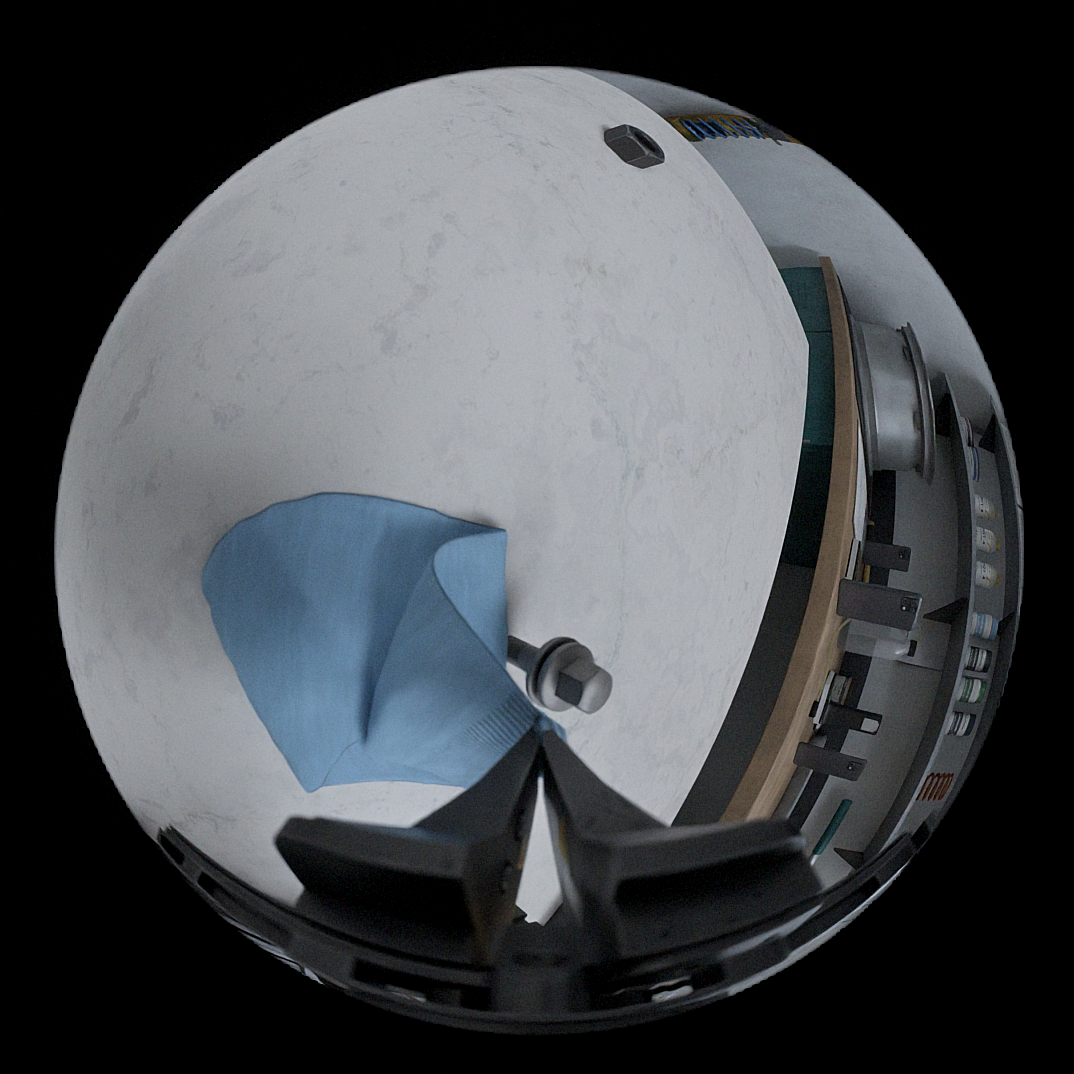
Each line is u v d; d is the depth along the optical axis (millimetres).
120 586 74
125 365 58
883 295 639
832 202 436
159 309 61
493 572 162
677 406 253
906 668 765
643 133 167
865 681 842
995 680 333
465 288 145
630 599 245
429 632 123
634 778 294
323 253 104
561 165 160
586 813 66
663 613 273
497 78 92
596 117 165
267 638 109
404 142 100
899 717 717
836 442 553
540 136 144
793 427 447
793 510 869
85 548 57
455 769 141
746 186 611
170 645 91
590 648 227
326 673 128
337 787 138
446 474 156
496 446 169
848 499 511
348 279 114
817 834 724
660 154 181
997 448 461
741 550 354
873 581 934
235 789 105
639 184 205
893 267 481
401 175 109
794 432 451
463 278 144
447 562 146
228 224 66
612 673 245
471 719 121
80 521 53
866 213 343
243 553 106
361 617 137
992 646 449
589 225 182
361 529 135
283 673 113
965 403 634
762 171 508
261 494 111
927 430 556
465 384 155
